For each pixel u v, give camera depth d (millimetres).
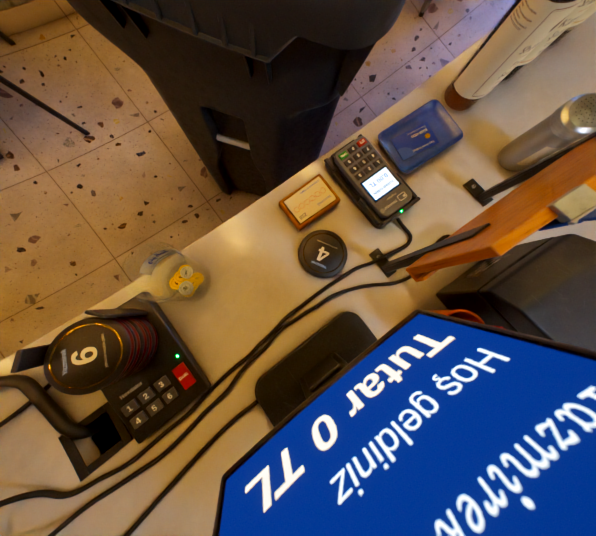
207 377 435
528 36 415
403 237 491
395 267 431
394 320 465
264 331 451
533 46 431
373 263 472
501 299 351
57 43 1525
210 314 452
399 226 494
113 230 1377
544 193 252
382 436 159
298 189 481
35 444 415
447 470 127
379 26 438
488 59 450
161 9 495
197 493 410
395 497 130
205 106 762
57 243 1355
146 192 1419
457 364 171
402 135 520
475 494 116
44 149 1430
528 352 153
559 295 344
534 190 285
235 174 1248
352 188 484
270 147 856
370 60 1610
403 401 170
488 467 120
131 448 416
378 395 188
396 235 491
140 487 409
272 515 164
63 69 1505
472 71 473
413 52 1627
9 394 424
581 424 118
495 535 105
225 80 645
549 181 282
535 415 127
